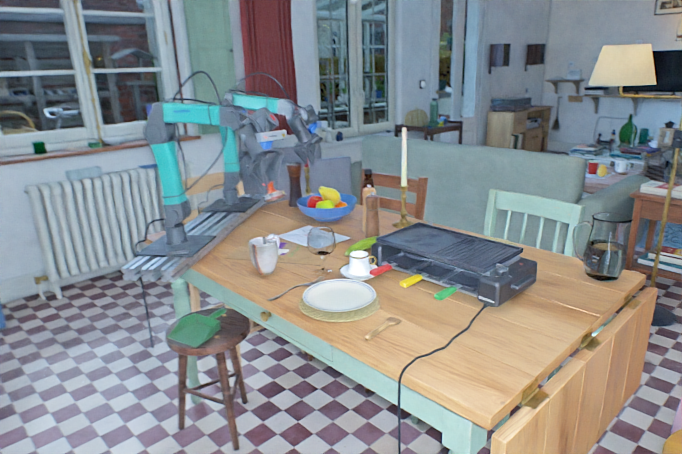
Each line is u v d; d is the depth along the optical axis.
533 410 0.955
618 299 1.305
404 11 5.097
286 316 1.306
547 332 1.159
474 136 6.498
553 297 1.327
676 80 6.167
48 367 2.434
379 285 1.432
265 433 1.950
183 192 1.627
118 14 3.388
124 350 2.561
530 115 6.930
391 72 5.245
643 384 2.168
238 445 1.865
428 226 1.605
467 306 1.294
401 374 1.022
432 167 3.446
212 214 2.060
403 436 1.911
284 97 4.064
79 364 2.451
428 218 3.584
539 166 2.890
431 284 1.428
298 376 2.301
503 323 1.205
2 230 3.058
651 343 2.472
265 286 1.449
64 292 3.260
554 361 1.058
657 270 2.870
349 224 1.984
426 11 5.330
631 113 6.729
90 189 3.180
